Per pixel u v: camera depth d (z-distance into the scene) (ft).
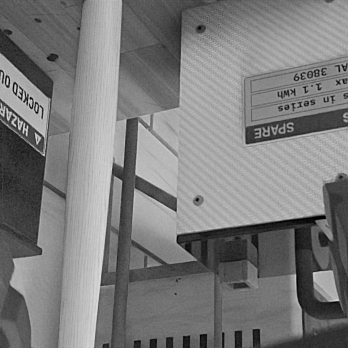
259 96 1.707
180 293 2.963
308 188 1.578
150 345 2.928
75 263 1.565
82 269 1.555
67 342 1.509
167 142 4.409
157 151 4.277
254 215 1.603
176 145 4.509
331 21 1.709
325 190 0.340
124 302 2.926
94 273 1.558
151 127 4.277
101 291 3.120
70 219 1.615
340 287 0.348
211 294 2.905
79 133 1.683
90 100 1.702
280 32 1.752
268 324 2.764
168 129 4.449
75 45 2.035
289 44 1.730
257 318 2.791
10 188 1.910
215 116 1.735
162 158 4.317
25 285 3.049
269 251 1.798
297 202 1.575
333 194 0.329
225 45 1.800
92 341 1.514
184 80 1.808
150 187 3.385
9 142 1.934
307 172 1.592
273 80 1.709
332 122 1.611
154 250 4.053
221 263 1.744
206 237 1.731
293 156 1.619
